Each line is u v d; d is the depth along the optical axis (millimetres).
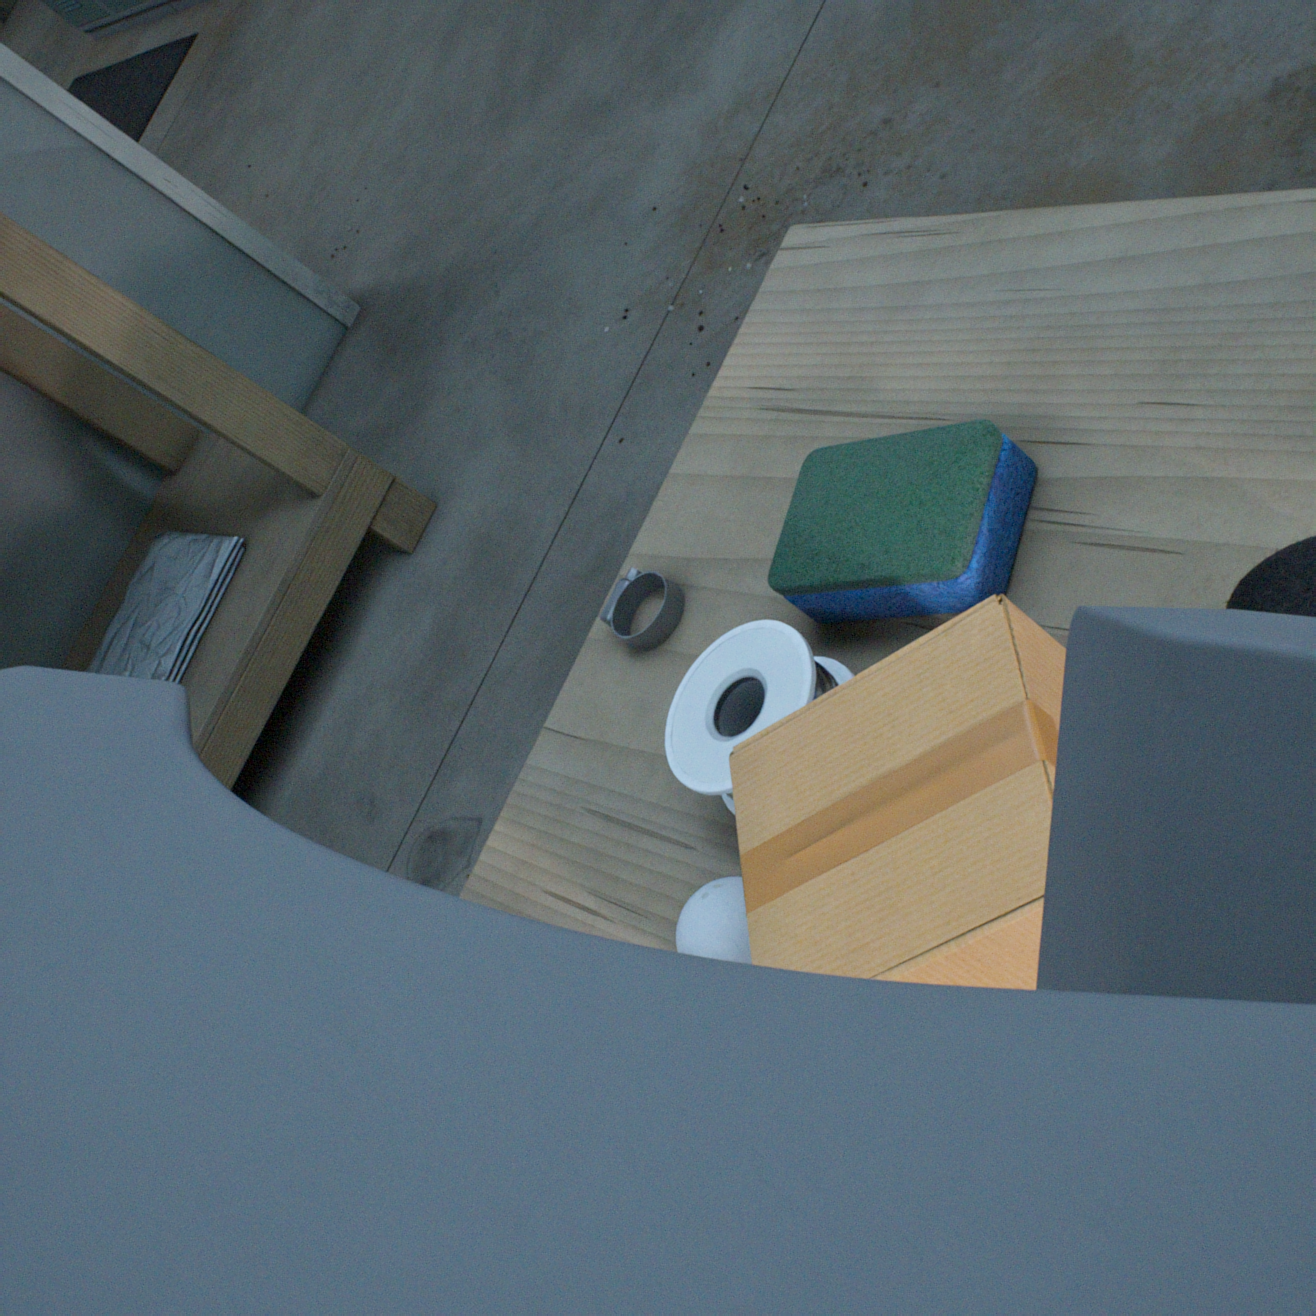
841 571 675
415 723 2531
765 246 2468
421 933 51
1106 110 2103
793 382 804
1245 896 96
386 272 3291
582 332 2704
